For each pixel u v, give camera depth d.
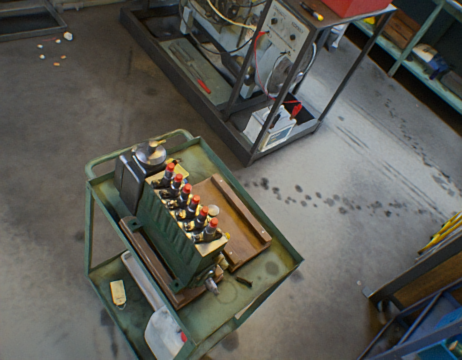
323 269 2.204
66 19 2.820
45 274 1.742
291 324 1.951
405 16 3.845
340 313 2.070
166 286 1.035
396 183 2.840
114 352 1.640
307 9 1.796
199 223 0.920
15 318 1.605
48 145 2.145
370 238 2.448
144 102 2.560
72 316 1.673
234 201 1.268
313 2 1.889
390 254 2.419
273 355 1.832
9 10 2.693
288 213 2.369
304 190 2.523
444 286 1.791
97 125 2.330
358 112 3.233
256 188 2.411
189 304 1.067
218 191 1.301
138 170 1.015
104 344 1.646
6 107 2.210
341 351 1.945
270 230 1.296
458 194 2.983
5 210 1.859
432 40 3.884
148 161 0.972
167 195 0.962
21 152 2.069
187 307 1.060
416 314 1.968
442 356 1.437
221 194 1.297
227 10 2.335
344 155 2.851
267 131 2.319
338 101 3.241
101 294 1.638
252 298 1.133
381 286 2.255
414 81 3.843
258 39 2.044
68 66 2.547
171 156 1.356
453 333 1.252
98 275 1.681
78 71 2.547
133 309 1.641
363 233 2.455
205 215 0.897
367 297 2.175
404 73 3.879
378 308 2.154
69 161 2.124
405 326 1.972
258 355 1.811
